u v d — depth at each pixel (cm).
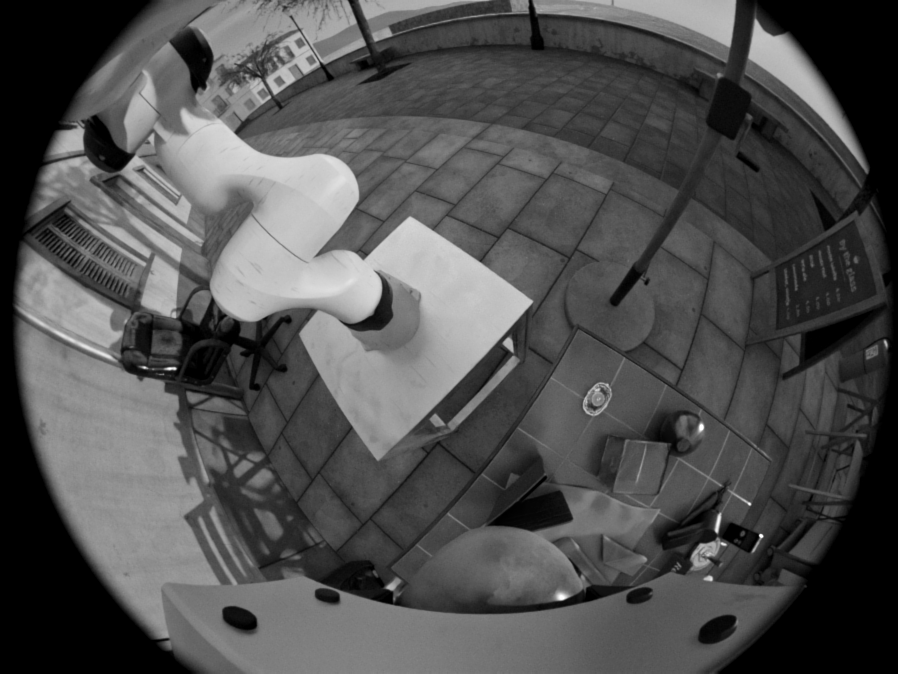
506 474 34.5
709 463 23.7
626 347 93.6
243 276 21.7
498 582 5.2
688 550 18.0
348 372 55.4
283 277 25.5
